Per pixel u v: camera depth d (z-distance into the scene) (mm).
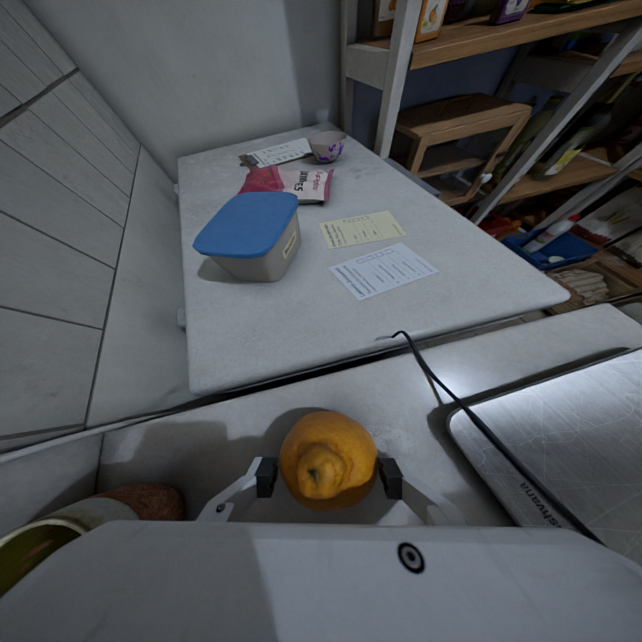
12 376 161
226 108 565
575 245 1057
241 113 582
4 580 103
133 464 171
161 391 287
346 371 190
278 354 258
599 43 563
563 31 395
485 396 166
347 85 554
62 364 195
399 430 161
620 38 449
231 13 432
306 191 394
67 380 193
